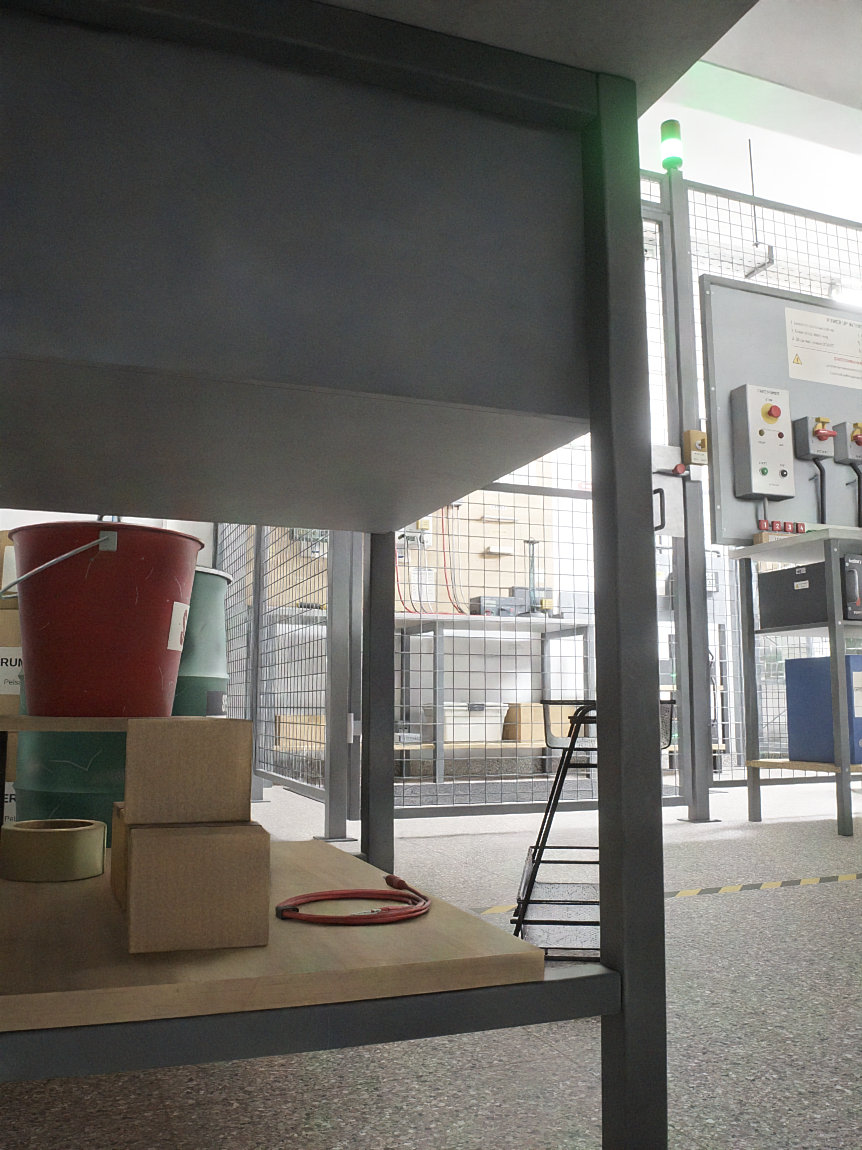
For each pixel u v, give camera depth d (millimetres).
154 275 673
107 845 1632
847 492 3391
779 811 3300
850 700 2784
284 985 601
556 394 775
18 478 986
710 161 4931
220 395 724
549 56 767
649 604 729
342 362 714
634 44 751
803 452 3292
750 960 1352
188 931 659
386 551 1310
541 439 843
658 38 743
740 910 1692
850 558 2780
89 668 1361
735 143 4764
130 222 672
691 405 3223
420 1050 1001
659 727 718
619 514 730
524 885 1343
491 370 757
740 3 702
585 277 791
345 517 1191
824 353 3441
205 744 747
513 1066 955
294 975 604
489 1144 778
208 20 670
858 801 3608
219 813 743
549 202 798
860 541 2814
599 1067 950
